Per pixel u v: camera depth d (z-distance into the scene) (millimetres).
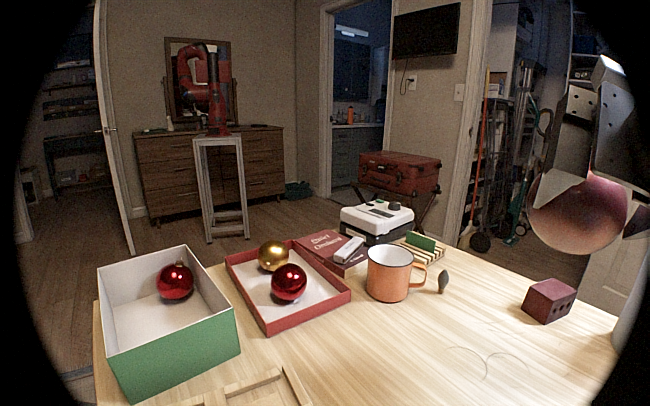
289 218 2798
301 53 3164
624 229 224
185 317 439
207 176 2371
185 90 1955
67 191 3443
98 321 412
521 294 513
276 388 326
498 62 2150
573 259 2083
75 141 3148
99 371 324
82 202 3120
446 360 375
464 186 2010
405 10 2015
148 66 2391
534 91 2420
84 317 1359
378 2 3764
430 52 1840
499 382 336
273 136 2885
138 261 457
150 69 2409
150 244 2198
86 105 3289
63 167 3344
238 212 2565
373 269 485
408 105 2199
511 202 2284
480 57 1689
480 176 2292
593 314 445
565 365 349
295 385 321
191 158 2449
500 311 469
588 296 1399
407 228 742
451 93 1898
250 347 392
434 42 1799
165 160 2317
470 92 1782
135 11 2164
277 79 3225
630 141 144
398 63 2183
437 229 2224
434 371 358
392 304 490
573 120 181
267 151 2892
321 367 364
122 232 2386
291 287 457
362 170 2124
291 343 402
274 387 327
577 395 298
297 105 3447
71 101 3177
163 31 2370
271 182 3025
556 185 201
